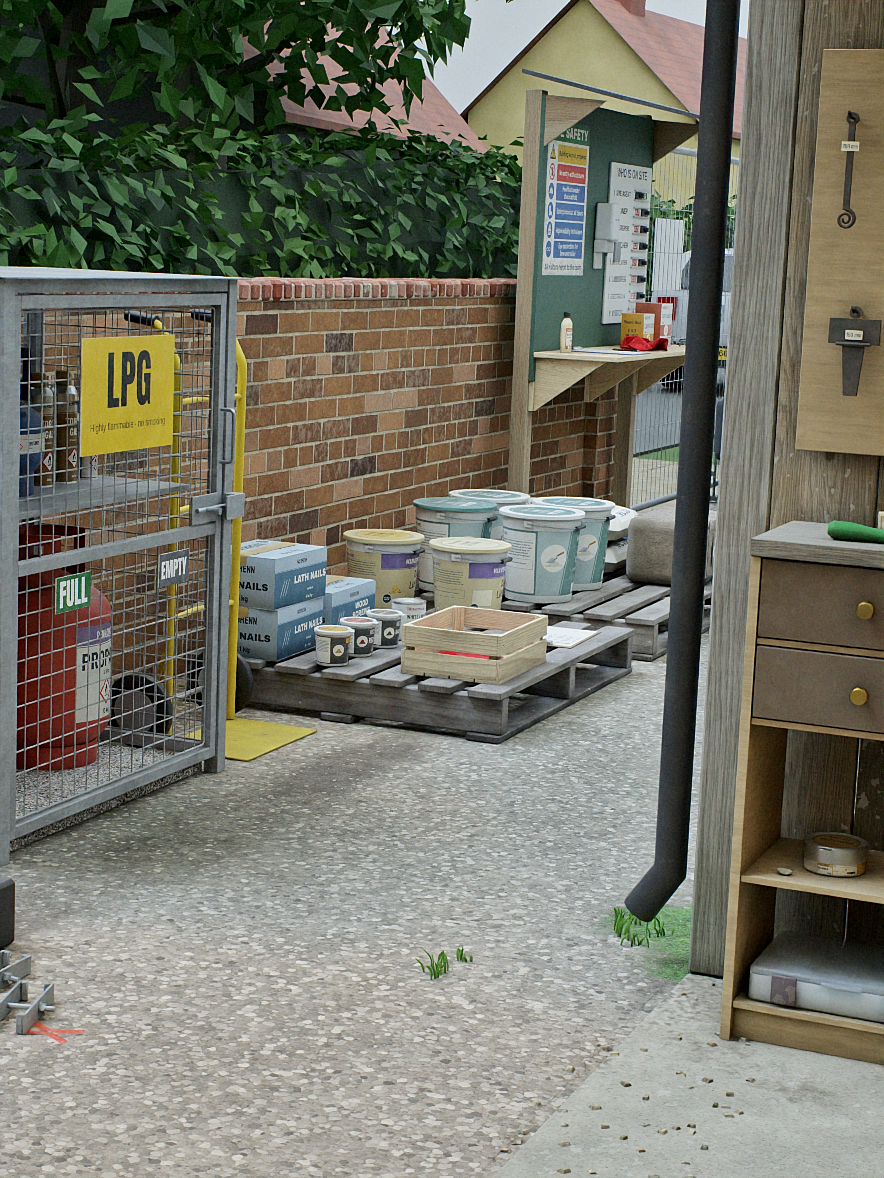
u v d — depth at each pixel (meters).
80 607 4.751
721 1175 3.183
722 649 3.965
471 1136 3.286
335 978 3.962
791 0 3.760
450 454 8.414
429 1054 3.611
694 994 3.956
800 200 3.800
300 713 6.155
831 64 3.704
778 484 3.883
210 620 5.342
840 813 3.918
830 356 3.771
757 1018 3.725
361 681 6.028
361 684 6.026
